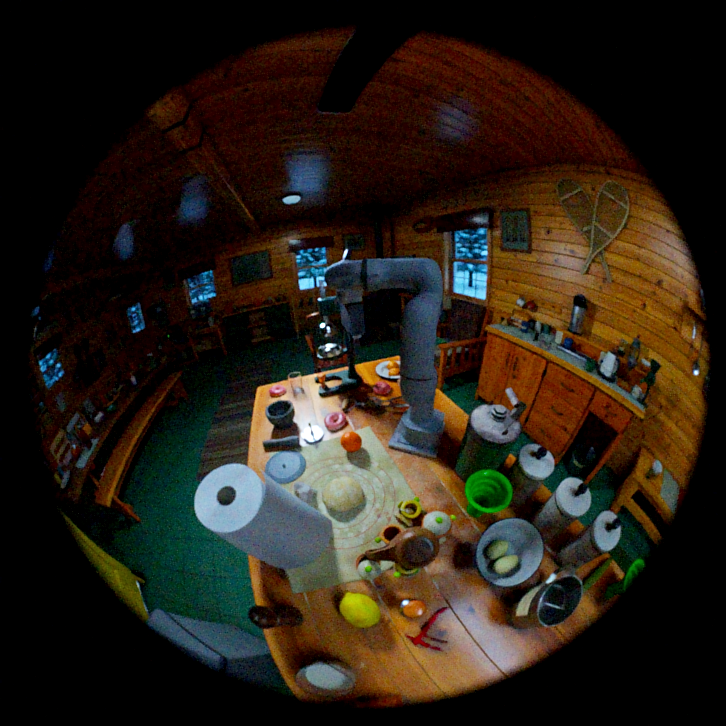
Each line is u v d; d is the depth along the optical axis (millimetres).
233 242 3618
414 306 416
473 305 2396
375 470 616
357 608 214
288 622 166
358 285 489
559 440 1213
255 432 779
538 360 1378
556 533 262
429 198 2666
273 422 749
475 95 337
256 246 3881
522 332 1672
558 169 740
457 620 180
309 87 361
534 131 451
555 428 1258
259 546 238
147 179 474
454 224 2336
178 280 3383
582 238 939
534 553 248
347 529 441
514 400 430
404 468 615
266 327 4769
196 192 1206
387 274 481
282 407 846
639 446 609
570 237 1057
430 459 635
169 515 927
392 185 2341
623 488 586
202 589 487
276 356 3774
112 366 2562
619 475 773
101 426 767
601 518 167
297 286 4631
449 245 2785
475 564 274
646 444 527
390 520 460
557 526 256
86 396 1441
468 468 512
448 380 2692
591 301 1084
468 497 393
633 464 632
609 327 956
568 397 1128
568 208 911
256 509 244
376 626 198
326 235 4343
